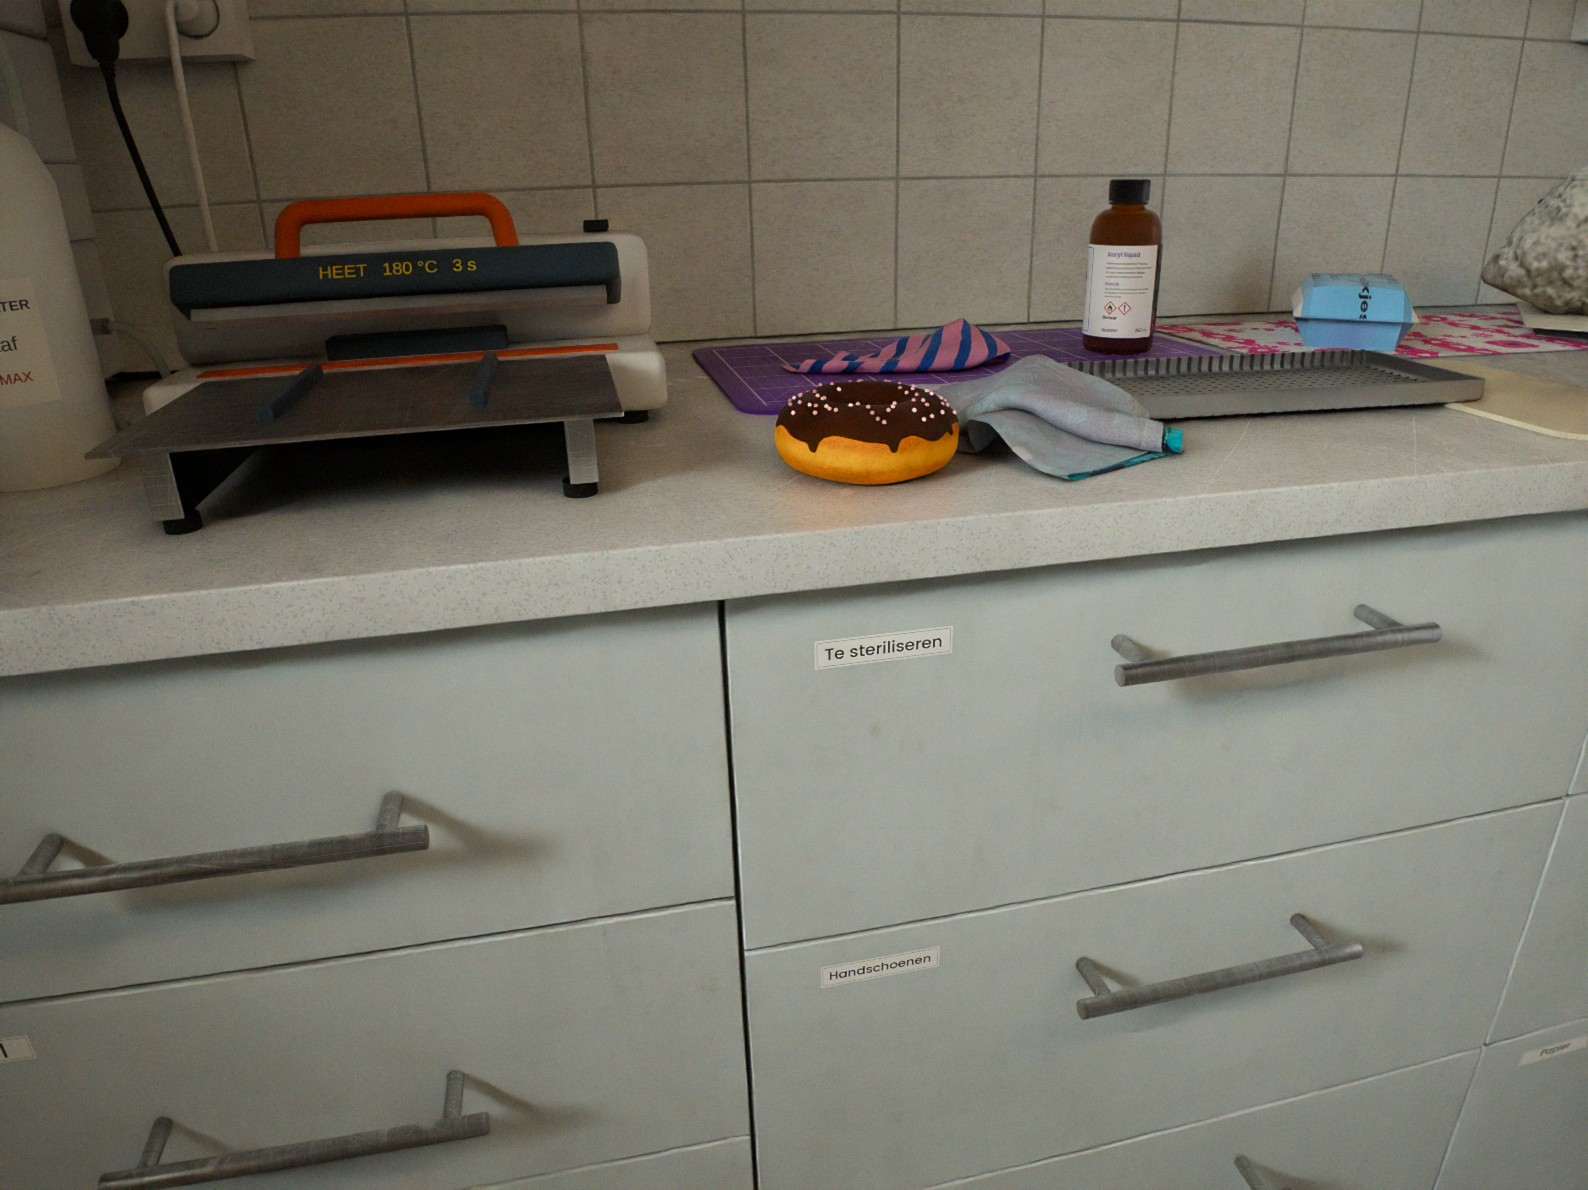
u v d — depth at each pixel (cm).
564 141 94.8
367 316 66.0
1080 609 56.0
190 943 51.6
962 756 57.9
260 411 51.0
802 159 100.1
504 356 68.5
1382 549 59.3
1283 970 64.6
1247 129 108.8
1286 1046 74.6
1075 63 102.3
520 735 51.4
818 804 56.9
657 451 63.3
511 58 91.2
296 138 89.7
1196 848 64.8
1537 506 58.2
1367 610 59.6
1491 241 120.6
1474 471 56.3
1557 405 69.8
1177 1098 73.9
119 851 48.9
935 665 55.3
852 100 99.1
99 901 49.6
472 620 46.5
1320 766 64.6
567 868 54.9
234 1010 53.6
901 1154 69.4
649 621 50.7
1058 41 101.2
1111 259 86.7
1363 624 61.0
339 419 51.3
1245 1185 80.3
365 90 89.5
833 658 53.7
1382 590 60.4
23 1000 51.2
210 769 48.4
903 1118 68.1
